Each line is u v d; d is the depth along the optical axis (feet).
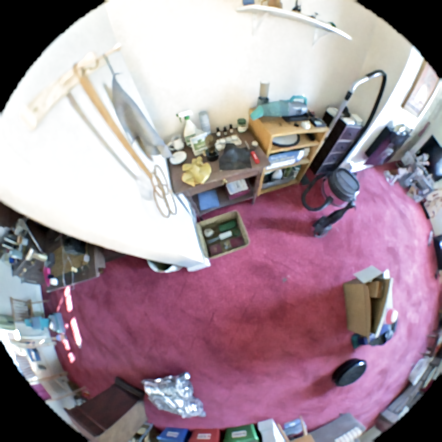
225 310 3.802
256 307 3.794
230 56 1.603
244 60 1.723
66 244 1.621
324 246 4.213
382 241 4.098
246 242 4.149
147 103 1.993
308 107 3.072
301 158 3.711
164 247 1.671
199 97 2.304
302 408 2.351
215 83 2.101
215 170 2.820
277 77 2.166
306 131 2.531
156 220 1.654
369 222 4.365
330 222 3.719
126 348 3.335
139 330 3.589
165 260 2.255
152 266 3.404
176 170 2.873
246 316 3.727
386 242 4.068
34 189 0.278
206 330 3.629
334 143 3.435
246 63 1.792
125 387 2.503
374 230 4.256
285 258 4.174
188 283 4.062
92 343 3.231
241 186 4.050
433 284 2.878
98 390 2.273
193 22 0.800
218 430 2.046
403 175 4.294
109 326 3.561
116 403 1.529
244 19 0.858
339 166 4.457
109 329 3.522
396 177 4.373
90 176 0.661
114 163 0.973
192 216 4.119
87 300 3.819
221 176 2.769
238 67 1.856
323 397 2.419
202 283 4.054
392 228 4.217
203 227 4.338
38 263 2.173
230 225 4.376
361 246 4.119
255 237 4.401
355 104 2.607
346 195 3.622
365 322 2.547
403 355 2.085
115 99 0.874
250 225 4.518
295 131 2.495
